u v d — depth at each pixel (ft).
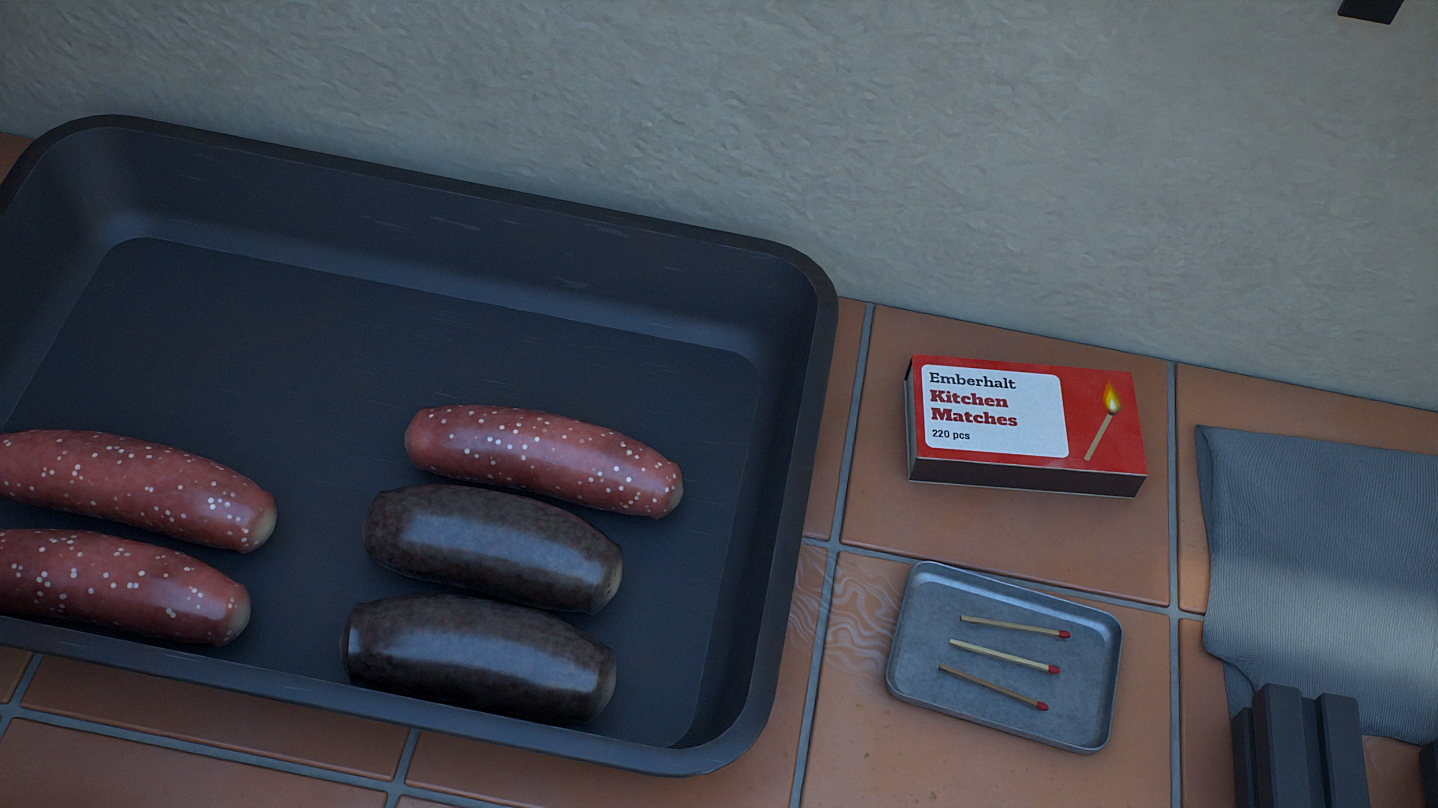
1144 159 2.166
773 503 2.088
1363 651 2.175
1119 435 2.285
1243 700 2.111
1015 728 2.015
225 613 1.910
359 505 2.147
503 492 2.187
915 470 2.252
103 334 2.279
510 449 2.090
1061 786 2.007
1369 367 2.450
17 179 2.214
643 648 2.060
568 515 2.024
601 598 1.993
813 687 2.066
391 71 2.273
